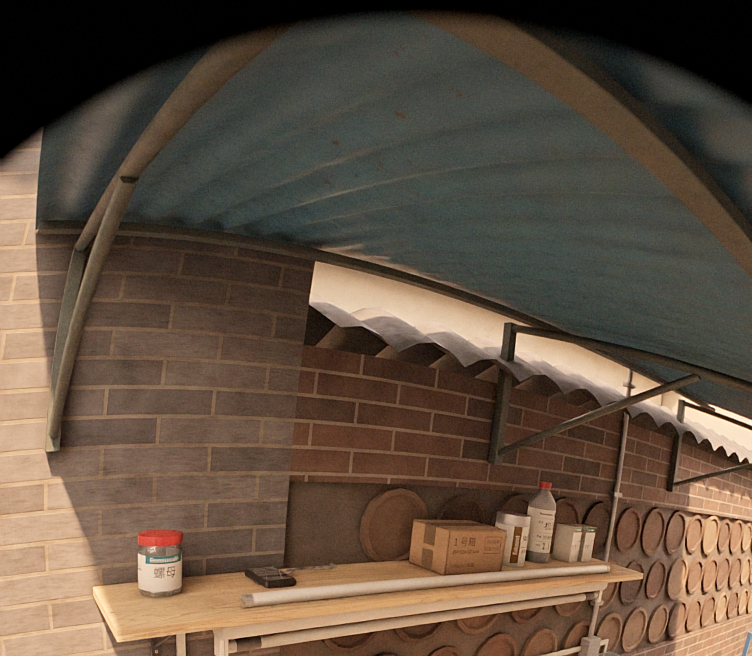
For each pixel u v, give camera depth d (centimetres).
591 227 50.6
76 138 31.4
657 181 31.0
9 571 92.0
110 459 99.1
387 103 29.1
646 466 221.3
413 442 145.1
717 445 239.0
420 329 145.2
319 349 119.3
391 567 146.0
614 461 205.0
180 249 89.7
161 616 92.9
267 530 127.9
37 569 96.0
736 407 184.1
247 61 16.0
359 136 35.6
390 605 118.9
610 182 34.5
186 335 99.1
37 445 87.8
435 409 145.7
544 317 136.6
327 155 40.9
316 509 136.4
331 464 132.5
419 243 82.8
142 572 100.7
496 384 155.9
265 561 130.2
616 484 207.5
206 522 117.7
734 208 27.3
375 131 34.0
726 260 41.7
